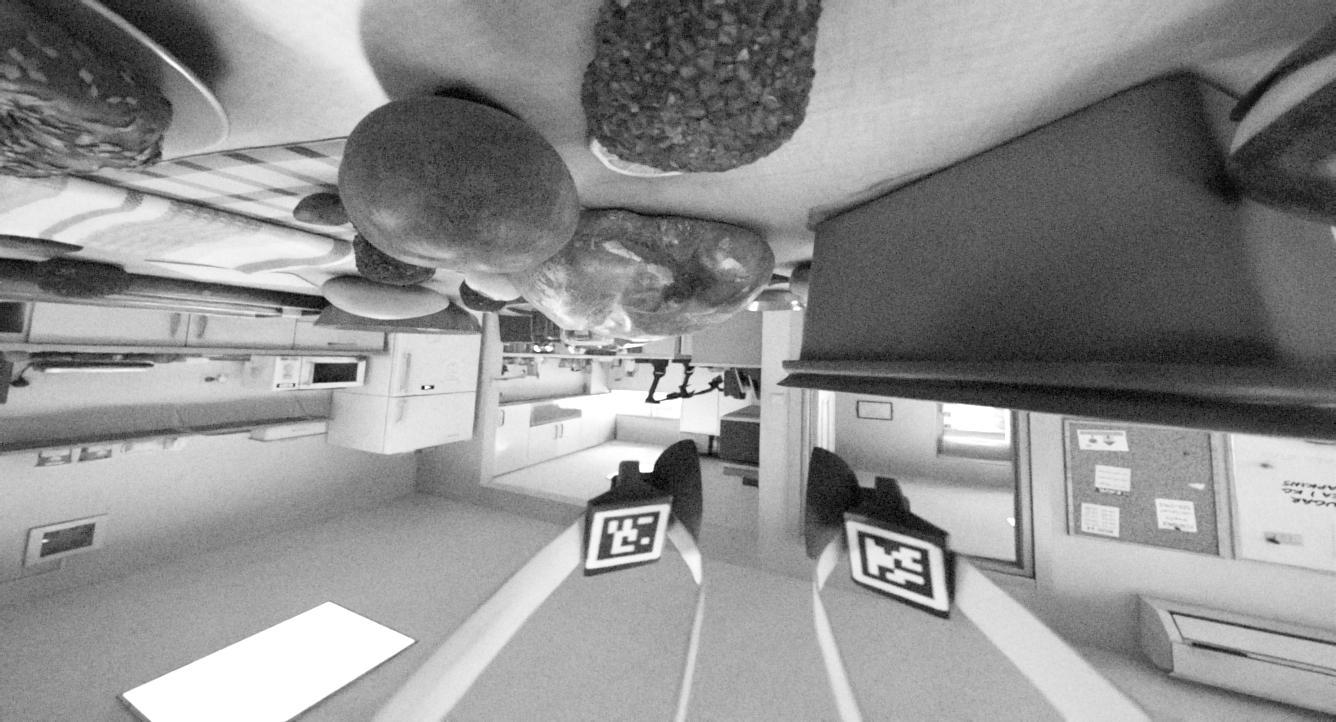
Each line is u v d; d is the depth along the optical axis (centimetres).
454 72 13.6
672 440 536.8
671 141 9.8
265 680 143.2
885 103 14.7
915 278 19.6
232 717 128.6
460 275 49.2
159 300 67.8
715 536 239.9
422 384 277.6
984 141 17.0
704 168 11.0
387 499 323.9
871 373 19.6
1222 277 11.3
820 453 12.3
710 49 8.1
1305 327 11.6
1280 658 140.6
